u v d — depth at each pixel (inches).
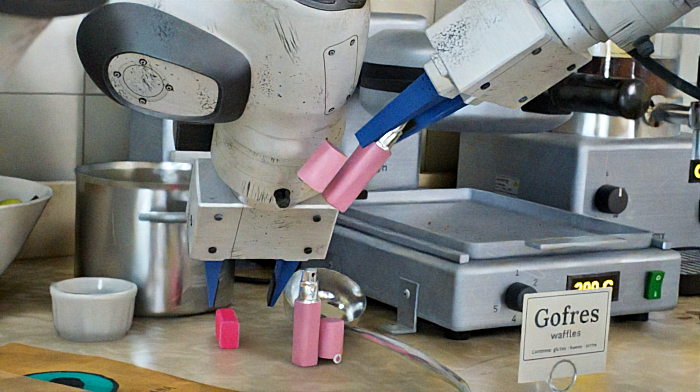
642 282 47.68
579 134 58.40
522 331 35.90
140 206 44.86
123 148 57.06
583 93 44.47
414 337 44.76
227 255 38.36
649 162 58.39
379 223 48.80
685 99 74.13
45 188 47.74
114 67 32.26
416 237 46.77
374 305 49.23
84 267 46.17
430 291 44.63
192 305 45.88
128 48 31.62
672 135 59.89
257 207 36.67
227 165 35.31
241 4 31.40
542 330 36.27
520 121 47.60
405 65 47.72
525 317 35.88
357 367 40.68
